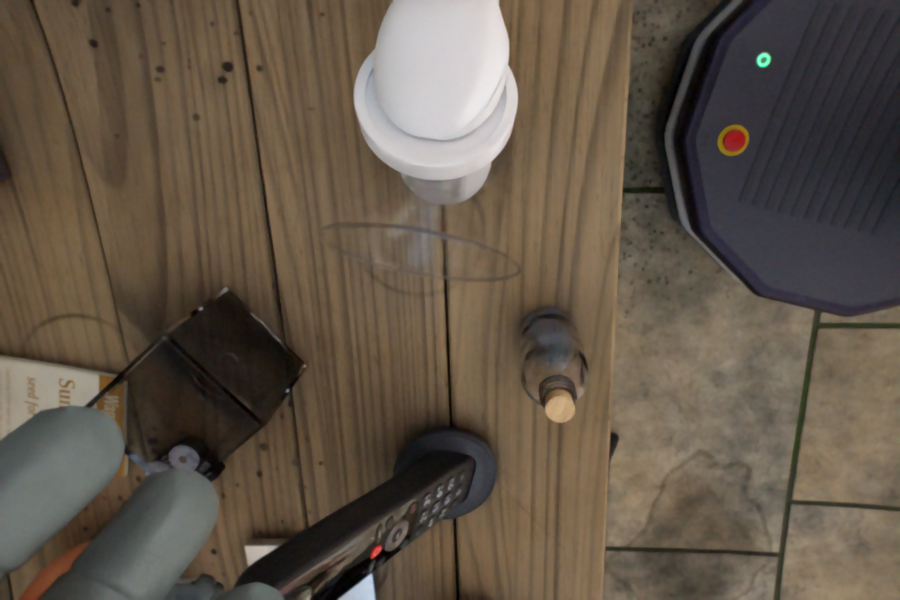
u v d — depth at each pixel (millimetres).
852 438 1390
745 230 1001
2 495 75
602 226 381
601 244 384
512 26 348
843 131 945
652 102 1190
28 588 430
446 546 465
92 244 405
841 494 1436
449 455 413
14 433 80
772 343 1330
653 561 1528
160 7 356
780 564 1513
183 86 369
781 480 1434
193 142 380
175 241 400
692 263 1285
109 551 88
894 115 936
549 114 361
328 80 363
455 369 417
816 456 1410
